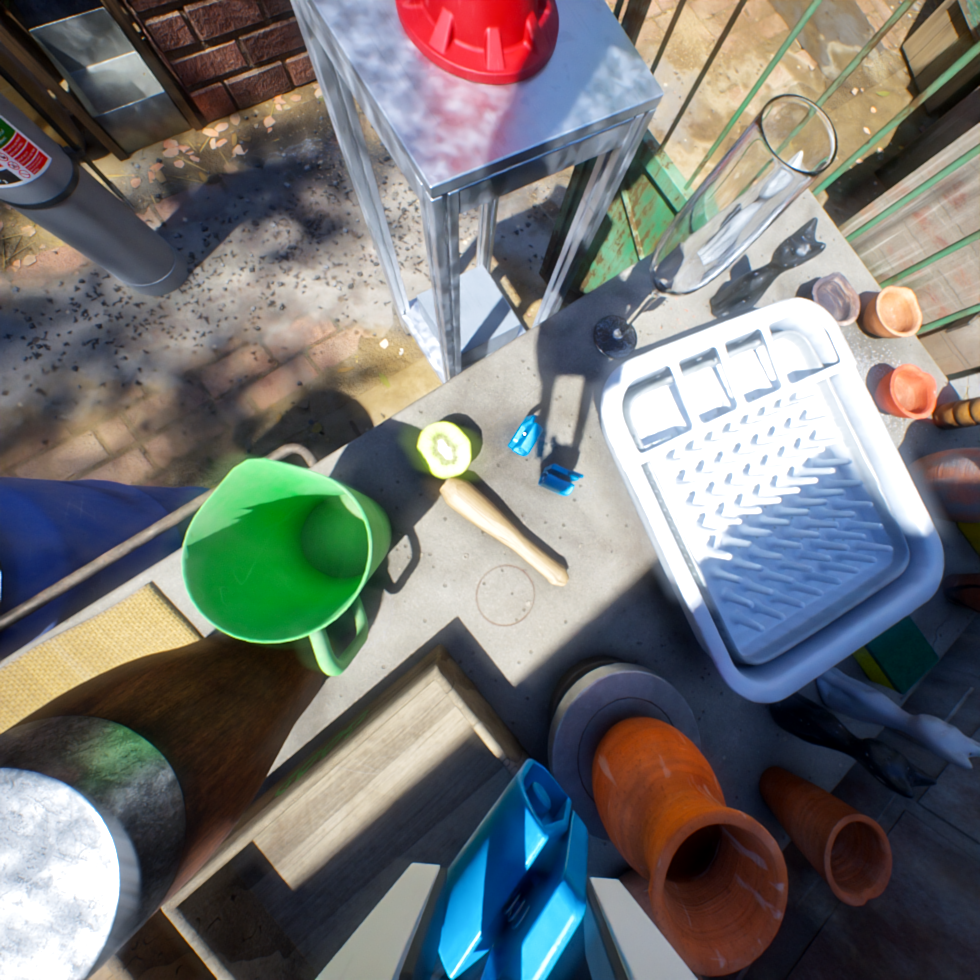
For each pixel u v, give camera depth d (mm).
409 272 1242
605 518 362
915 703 406
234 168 1186
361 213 1238
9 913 124
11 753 133
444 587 329
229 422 1093
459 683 292
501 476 350
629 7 580
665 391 333
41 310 1047
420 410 345
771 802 336
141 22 946
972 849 300
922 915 287
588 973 311
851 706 347
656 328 398
